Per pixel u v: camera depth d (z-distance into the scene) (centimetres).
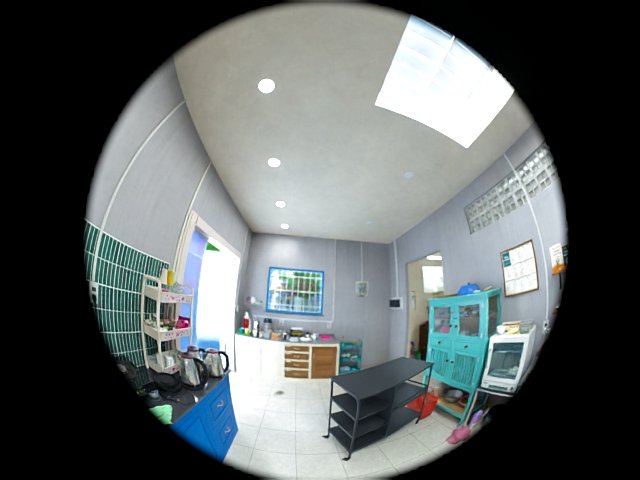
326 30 39.9
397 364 135.0
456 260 184.8
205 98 76.1
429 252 247.9
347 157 157.4
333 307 334.5
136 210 59.3
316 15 27.2
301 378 231.9
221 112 95.2
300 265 354.7
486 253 133.4
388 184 192.8
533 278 61.9
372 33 38.6
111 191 31.8
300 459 51.2
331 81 80.9
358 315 336.9
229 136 123.3
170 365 60.3
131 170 45.6
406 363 133.2
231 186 201.6
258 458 41.2
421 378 203.9
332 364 249.5
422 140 121.1
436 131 106.6
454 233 192.4
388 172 172.4
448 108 100.9
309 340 264.8
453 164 138.1
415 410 102.8
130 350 34.9
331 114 110.1
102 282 26.2
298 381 228.8
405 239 327.8
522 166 70.1
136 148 43.1
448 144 115.7
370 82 78.4
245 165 166.0
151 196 73.1
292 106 102.1
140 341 49.2
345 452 63.0
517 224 88.2
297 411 138.4
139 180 56.3
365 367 297.4
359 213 268.5
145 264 71.6
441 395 112.7
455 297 138.1
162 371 46.9
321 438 87.0
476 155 113.7
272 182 198.9
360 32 39.4
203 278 258.9
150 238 77.8
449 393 107.3
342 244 384.1
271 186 206.9
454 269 186.7
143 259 69.5
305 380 231.4
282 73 72.4
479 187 141.8
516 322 66.2
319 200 238.1
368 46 49.7
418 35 37.0
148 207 71.9
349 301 344.5
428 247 251.7
